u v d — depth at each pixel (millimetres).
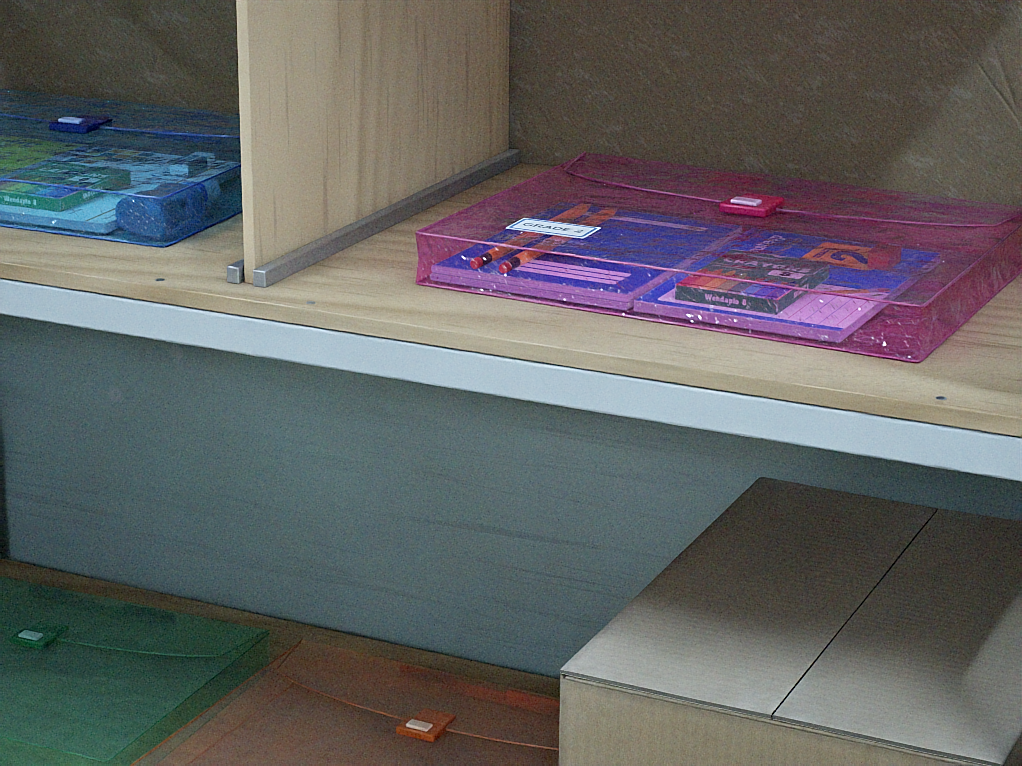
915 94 1761
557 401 1465
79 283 1603
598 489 2027
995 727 1465
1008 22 1714
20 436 2298
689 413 1427
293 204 1611
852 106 1785
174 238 1691
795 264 1503
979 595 1661
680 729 1512
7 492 2327
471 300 1548
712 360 1431
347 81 1656
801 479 1939
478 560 2104
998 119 1739
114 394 2231
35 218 1714
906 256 1624
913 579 1686
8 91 2003
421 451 2096
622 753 1537
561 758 1560
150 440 2228
